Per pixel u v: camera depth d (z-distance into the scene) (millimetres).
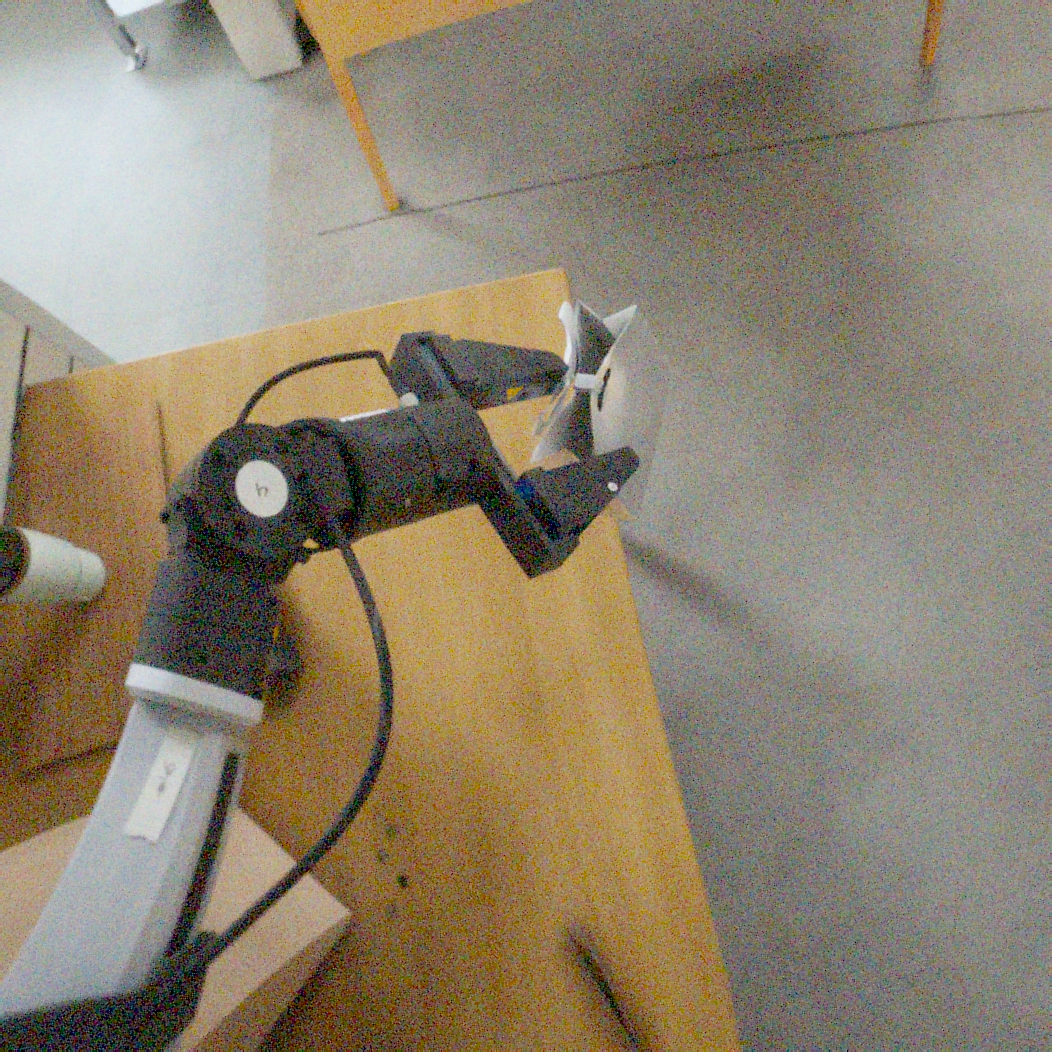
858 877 1200
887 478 1534
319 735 560
